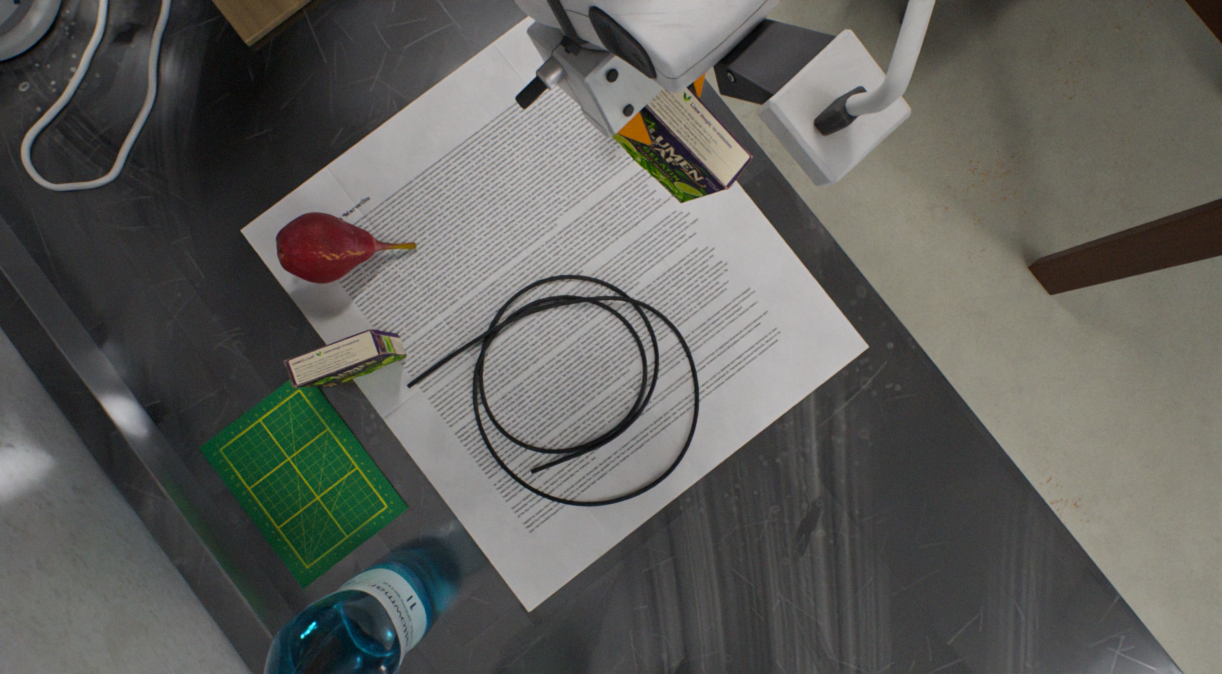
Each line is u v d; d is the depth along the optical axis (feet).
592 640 2.111
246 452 2.133
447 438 2.141
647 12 0.720
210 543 2.003
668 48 0.717
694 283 2.169
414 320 2.162
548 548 2.123
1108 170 5.130
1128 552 4.976
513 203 2.182
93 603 1.659
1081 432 5.024
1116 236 4.231
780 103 0.688
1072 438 5.021
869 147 0.704
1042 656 2.110
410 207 2.181
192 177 2.190
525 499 2.131
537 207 2.182
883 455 2.143
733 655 2.109
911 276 5.086
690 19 0.713
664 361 2.155
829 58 0.684
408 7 2.221
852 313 2.167
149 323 2.164
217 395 2.152
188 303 2.168
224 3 2.187
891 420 2.149
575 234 2.177
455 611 2.116
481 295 2.166
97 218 2.182
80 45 2.213
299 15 2.219
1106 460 5.013
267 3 2.187
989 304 5.075
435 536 2.128
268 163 2.192
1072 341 5.060
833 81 0.689
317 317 2.162
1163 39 5.186
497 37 2.215
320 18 2.218
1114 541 4.981
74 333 2.107
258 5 2.187
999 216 5.111
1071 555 2.126
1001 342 5.059
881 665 2.108
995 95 5.161
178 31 2.216
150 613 1.787
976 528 2.131
